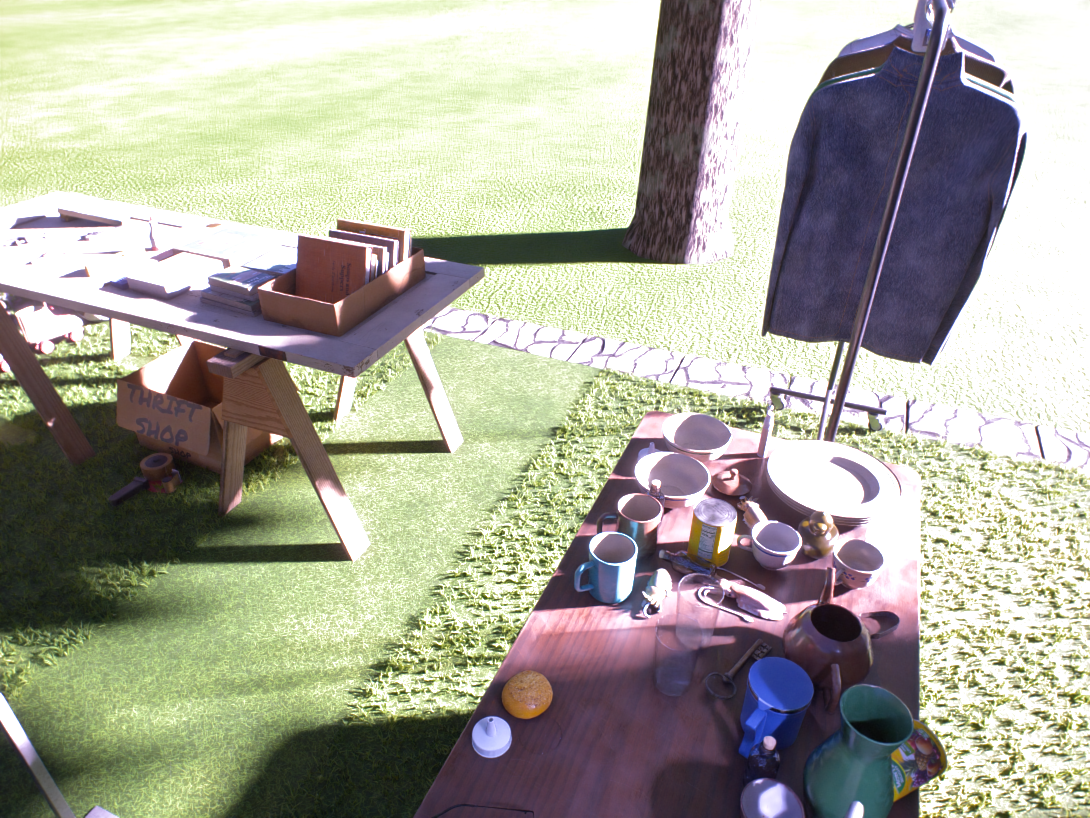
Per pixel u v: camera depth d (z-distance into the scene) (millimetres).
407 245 2350
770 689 1022
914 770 967
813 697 1132
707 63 5281
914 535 1441
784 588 1319
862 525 1463
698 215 5908
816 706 1118
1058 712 1962
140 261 2543
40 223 2873
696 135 5556
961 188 1689
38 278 2410
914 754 976
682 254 6014
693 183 5759
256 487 2703
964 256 1756
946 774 1803
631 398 3242
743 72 5423
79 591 2273
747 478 1566
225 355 2083
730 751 1055
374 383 3287
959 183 1688
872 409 3024
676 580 1332
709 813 980
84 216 2814
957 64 1595
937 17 1394
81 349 3556
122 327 3407
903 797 1002
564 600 1289
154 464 2728
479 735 1052
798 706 1001
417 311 2242
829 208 1821
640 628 1239
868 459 1581
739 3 5083
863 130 1734
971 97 1611
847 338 2011
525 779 1016
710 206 5874
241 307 2223
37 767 1500
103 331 3708
